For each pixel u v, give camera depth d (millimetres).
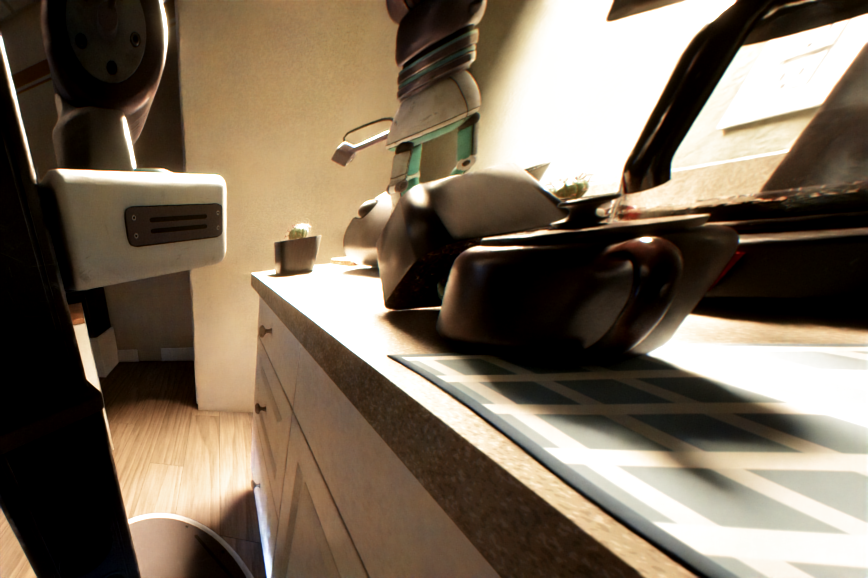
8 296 168
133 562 302
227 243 1251
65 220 169
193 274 1356
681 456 84
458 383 135
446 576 142
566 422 102
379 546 201
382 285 261
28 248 167
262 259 1238
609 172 485
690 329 154
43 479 206
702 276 108
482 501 97
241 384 1542
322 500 314
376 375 162
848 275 140
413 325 220
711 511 69
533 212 178
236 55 979
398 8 278
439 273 221
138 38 198
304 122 1003
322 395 311
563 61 548
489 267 144
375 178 1012
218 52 989
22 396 191
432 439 120
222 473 1202
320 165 1041
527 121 612
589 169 511
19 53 1869
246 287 1310
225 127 1075
